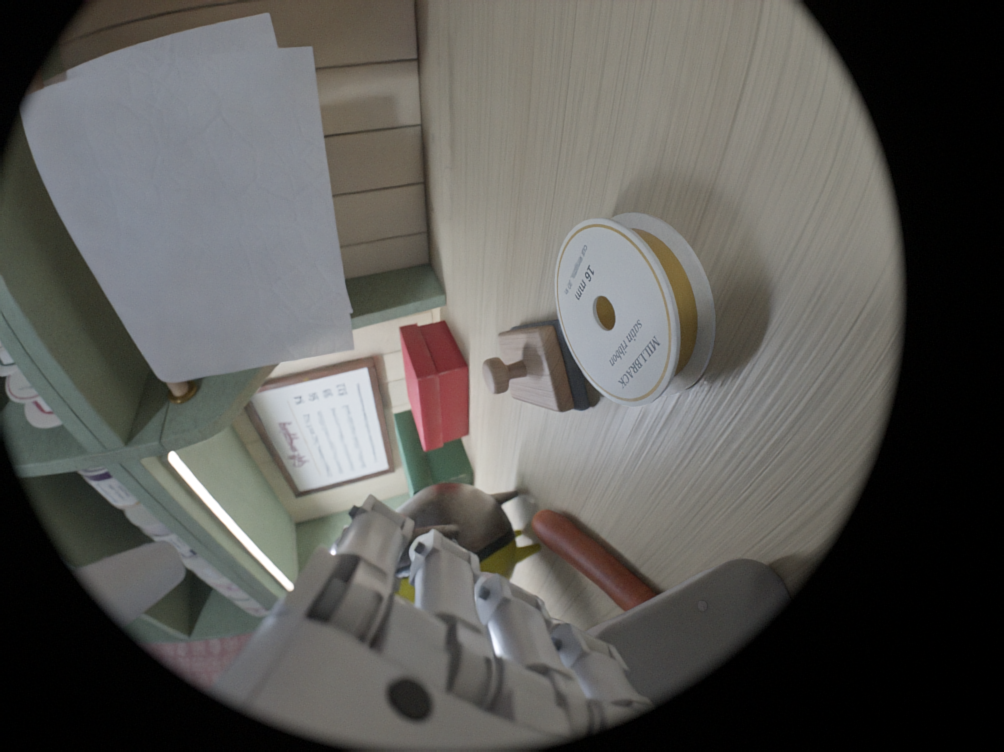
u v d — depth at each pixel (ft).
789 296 0.381
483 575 0.366
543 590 1.346
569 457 0.966
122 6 1.122
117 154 0.909
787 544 0.406
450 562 0.295
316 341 1.416
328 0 1.328
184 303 1.169
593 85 0.613
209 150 0.981
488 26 0.911
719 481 0.513
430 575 0.275
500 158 1.011
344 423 2.641
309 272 1.260
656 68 0.485
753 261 0.416
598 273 0.599
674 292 0.496
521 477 1.354
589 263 0.616
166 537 1.709
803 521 0.384
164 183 0.988
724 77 0.397
